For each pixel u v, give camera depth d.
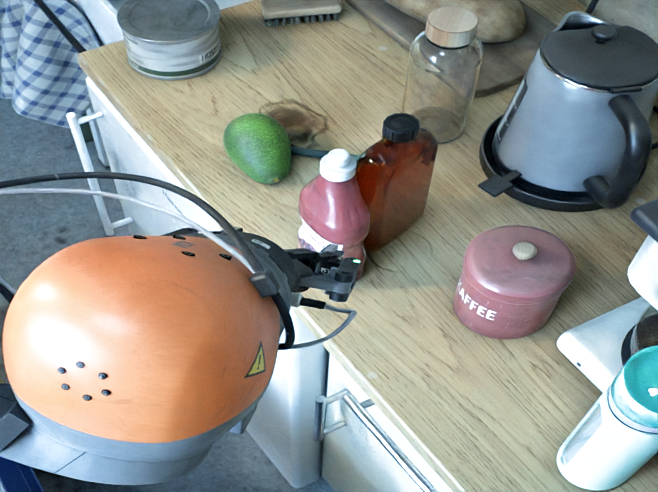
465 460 0.986
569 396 1.031
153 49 1.235
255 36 1.343
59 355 0.472
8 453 0.530
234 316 0.489
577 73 1.014
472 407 1.021
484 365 1.051
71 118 1.333
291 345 0.596
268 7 1.330
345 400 1.130
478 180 1.201
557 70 1.020
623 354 1.014
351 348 1.060
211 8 1.254
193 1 1.265
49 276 0.480
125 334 0.463
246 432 1.904
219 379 0.489
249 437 1.898
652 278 0.848
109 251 0.497
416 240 1.146
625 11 1.343
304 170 1.204
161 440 0.508
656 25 1.308
